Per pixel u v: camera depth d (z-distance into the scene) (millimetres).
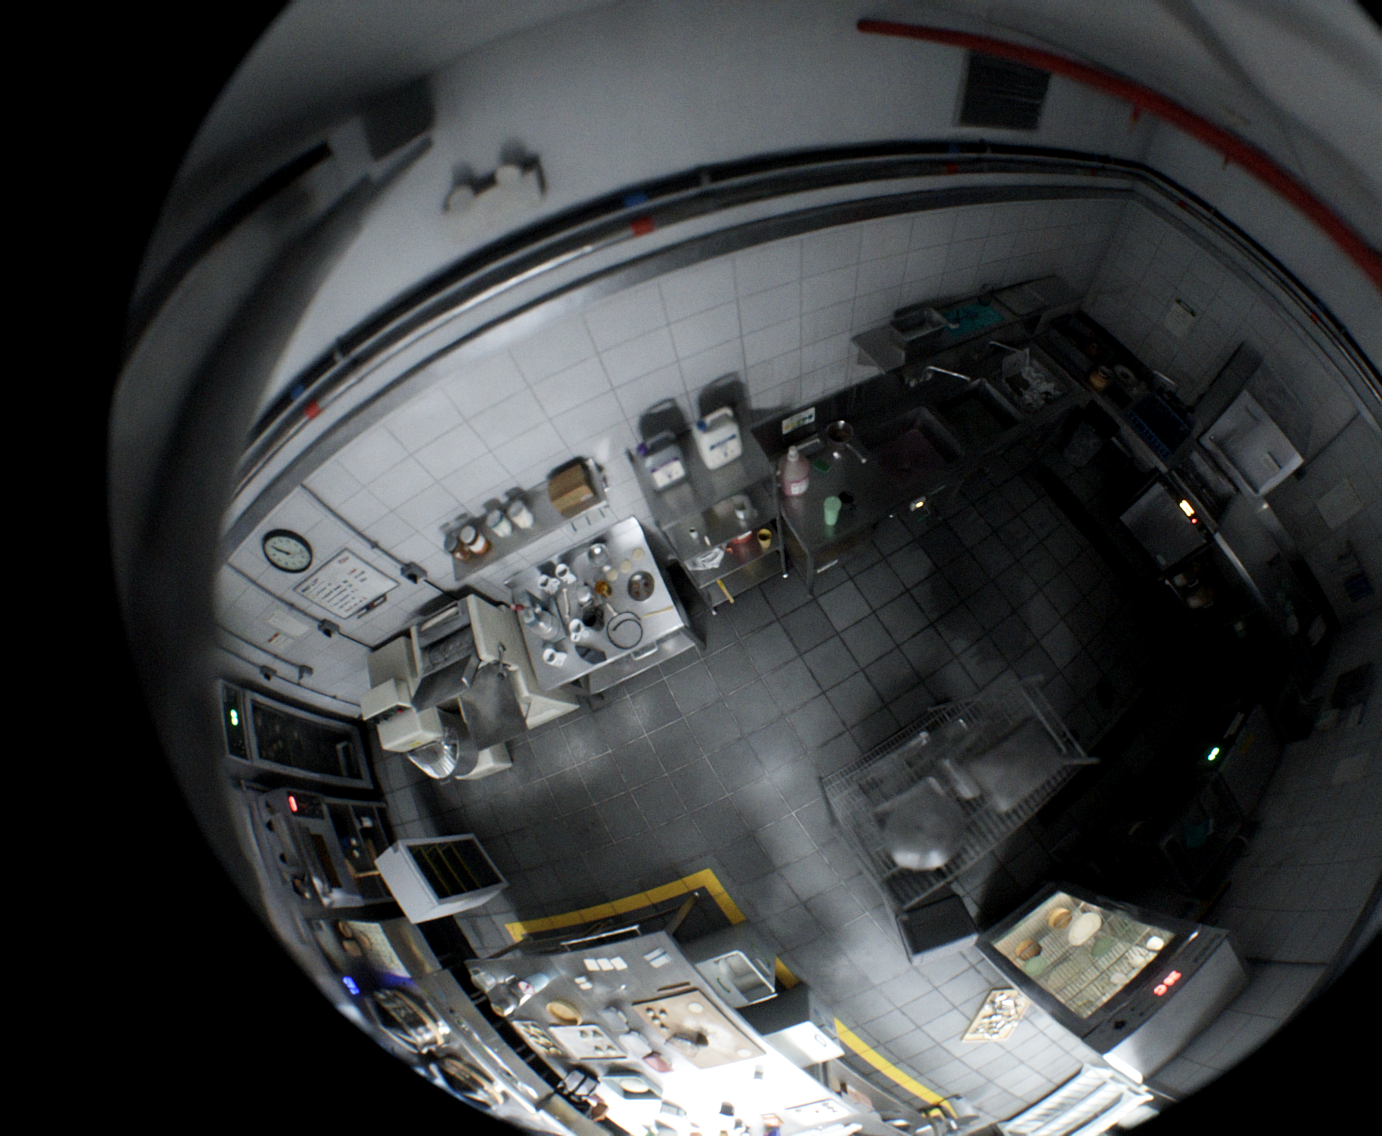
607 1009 847
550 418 1602
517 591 2181
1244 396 1939
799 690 2739
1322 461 1869
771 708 2665
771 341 2004
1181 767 1966
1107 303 3267
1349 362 1398
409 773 1951
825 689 2749
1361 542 1593
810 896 1963
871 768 2302
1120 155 2066
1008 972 1137
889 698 2725
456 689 1478
